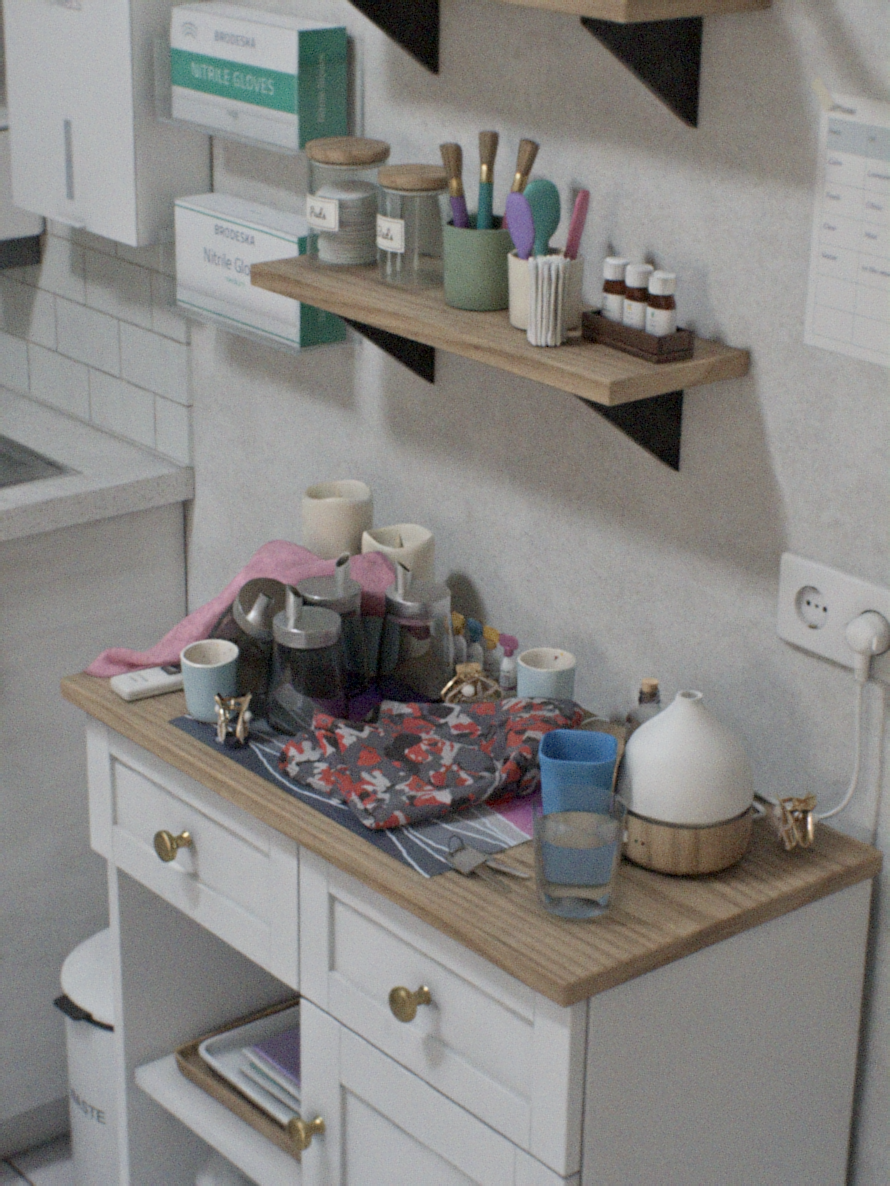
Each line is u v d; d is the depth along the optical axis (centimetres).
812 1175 210.6
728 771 193.6
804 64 193.0
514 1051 191.3
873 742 203.5
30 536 270.9
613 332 203.7
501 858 198.9
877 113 188.1
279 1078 243.0
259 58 239.4
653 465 217.6
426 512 246.4
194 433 278.6
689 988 191.4
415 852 199.3
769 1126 204.1
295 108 236.6
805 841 201.5
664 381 199.1
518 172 214.0
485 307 215.7
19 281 302.0
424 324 212.7
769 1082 202.2
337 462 257.0
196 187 262.4
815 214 195.5
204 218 253.7
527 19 217.8
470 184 229.3
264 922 217.8
